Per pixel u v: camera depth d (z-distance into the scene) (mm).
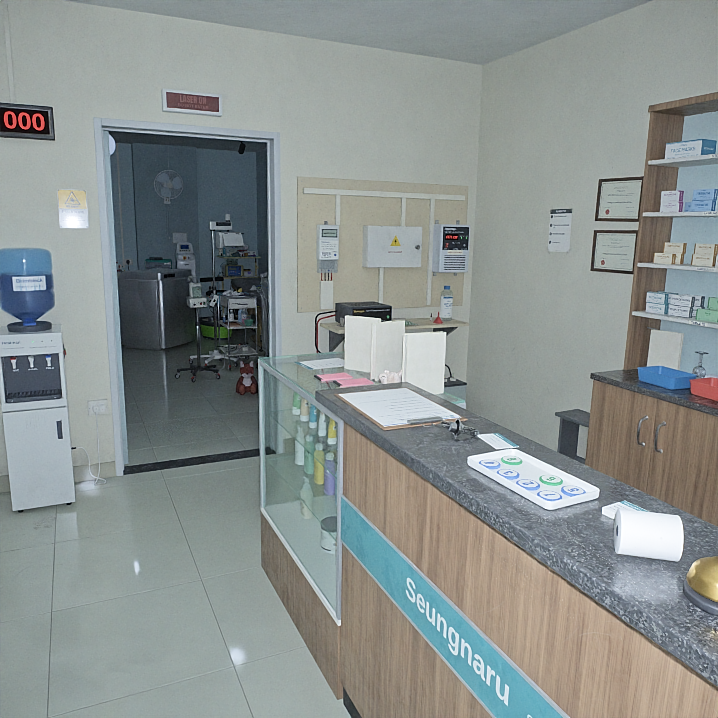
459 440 1344
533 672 1081
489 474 1139
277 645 2277
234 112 3676
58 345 3175
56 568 2756
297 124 3851
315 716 1946
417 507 1426
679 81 2955
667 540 833
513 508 1017
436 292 4505
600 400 2986
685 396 2595
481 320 4554
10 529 3099
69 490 3336
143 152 8779
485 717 1228
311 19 3445
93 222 3466
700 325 2695
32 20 3160
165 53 3455
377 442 1390
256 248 9896
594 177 3481
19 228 3317
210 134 3666
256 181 9690
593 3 3114
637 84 3173
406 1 3146
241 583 2672
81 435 3659
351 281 4198
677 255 2905
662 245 3026
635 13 3151
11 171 3250
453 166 4381
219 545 2989
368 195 4110
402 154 4195
